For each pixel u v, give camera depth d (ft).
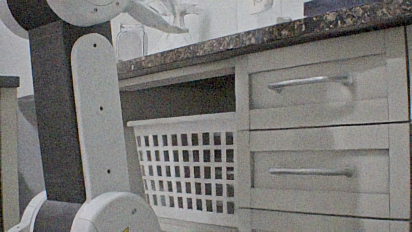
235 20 6.326
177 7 6.329
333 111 3.100
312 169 3.035
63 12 2.822
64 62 2.916
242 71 3.670
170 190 5.399
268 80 3.527
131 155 5.315
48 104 3.049
